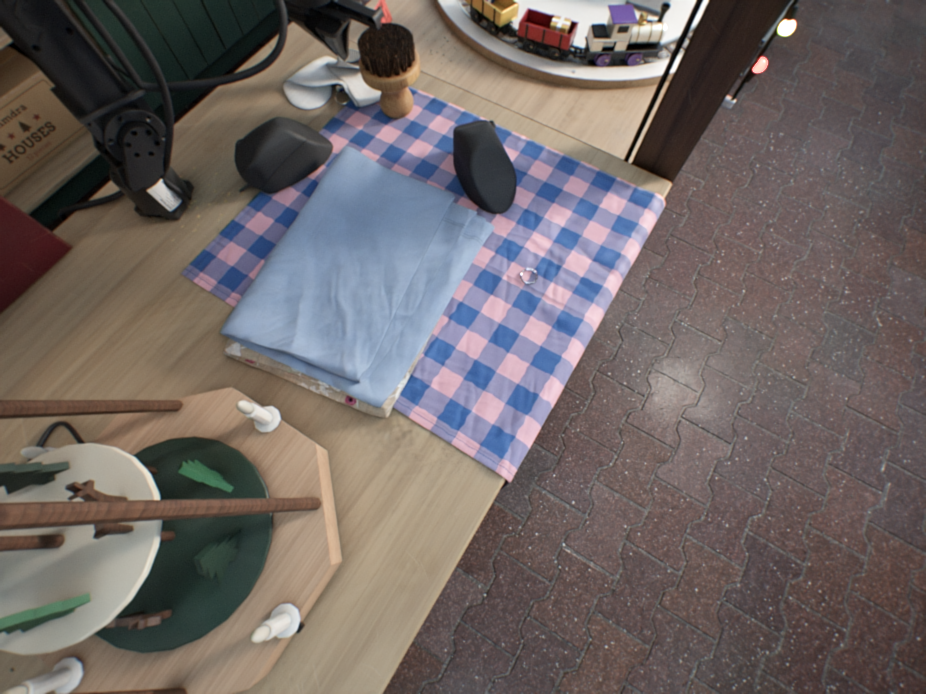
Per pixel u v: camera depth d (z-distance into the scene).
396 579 0.405
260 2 1.776
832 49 1.910
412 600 0.399
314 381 0.455
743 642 1.120
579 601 1.155
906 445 1.296
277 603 0.361
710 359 1.395
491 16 0.762
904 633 1.124
